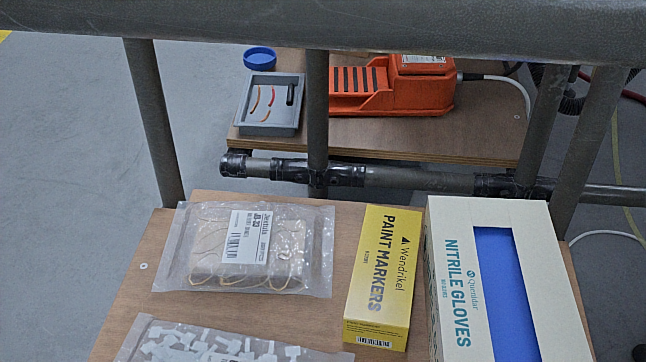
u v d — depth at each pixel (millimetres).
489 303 550
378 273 601
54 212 1305
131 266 658
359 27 138
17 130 1511
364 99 899
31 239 1248
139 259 665
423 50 143
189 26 143
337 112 879
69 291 1153
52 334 1084
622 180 1385
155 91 624
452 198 635
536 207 626
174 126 1525
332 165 834
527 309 547
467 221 611
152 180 1380
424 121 881
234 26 141
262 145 852
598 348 1067
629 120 1550
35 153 1447
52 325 1098
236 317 611
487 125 874
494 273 576
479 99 921
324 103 757
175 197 722
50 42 1821
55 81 1670
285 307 620
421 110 880
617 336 1085
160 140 663
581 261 1211
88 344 1070
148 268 656
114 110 1573
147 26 145
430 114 880
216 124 1532
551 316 528
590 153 610
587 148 606
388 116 889
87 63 1737
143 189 1358
